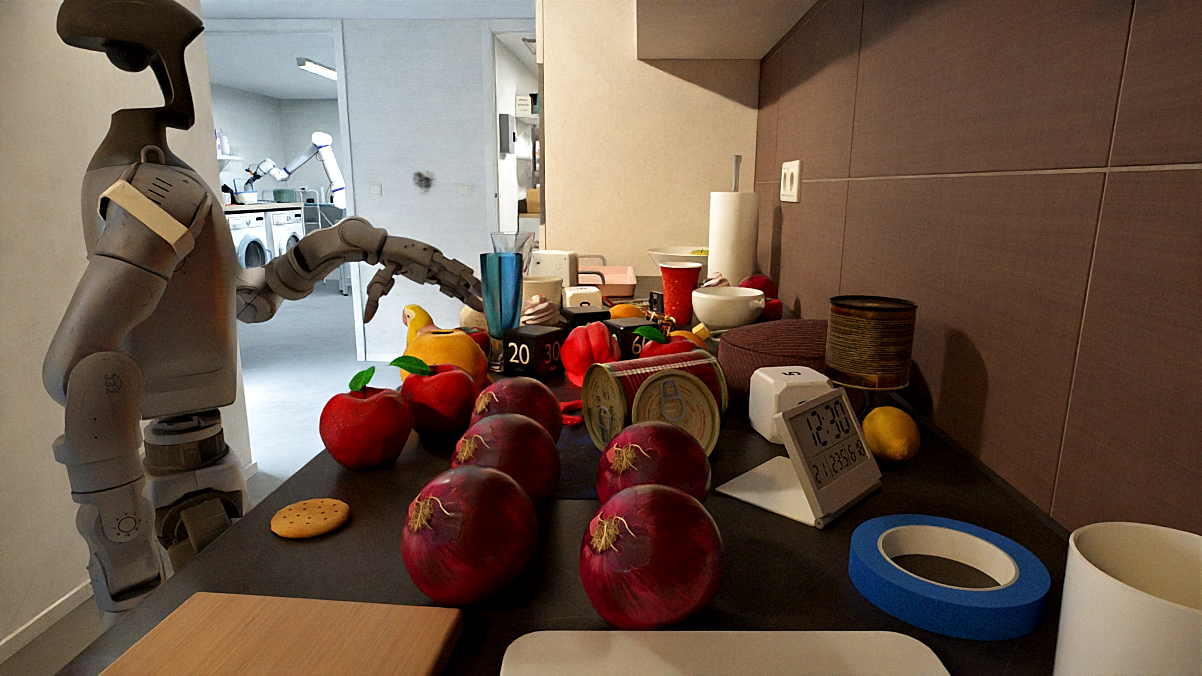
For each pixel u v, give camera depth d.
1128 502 0.450
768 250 1.700
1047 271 0.543
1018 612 0.391
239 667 0.342
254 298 1.002
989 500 0.571
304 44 4.798
